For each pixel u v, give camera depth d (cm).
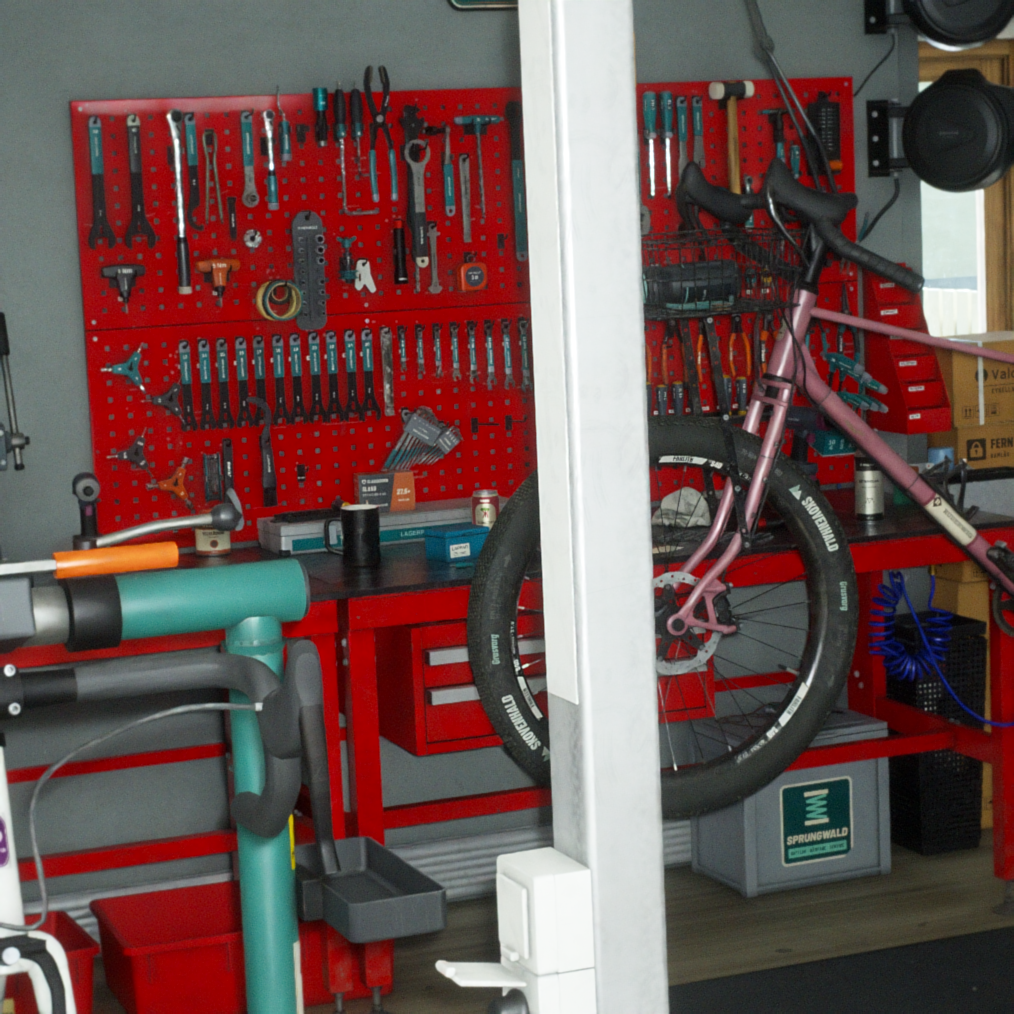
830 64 630.7
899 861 633.9
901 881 616.5
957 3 621.1
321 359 587.4
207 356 575.5
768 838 609.6
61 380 567.0
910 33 638.2
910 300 641.1
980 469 617.9
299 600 271.6
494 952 574.7
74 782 577.8
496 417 605.2
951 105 617.7
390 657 540.7
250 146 574.4
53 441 567.8
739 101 620.4
